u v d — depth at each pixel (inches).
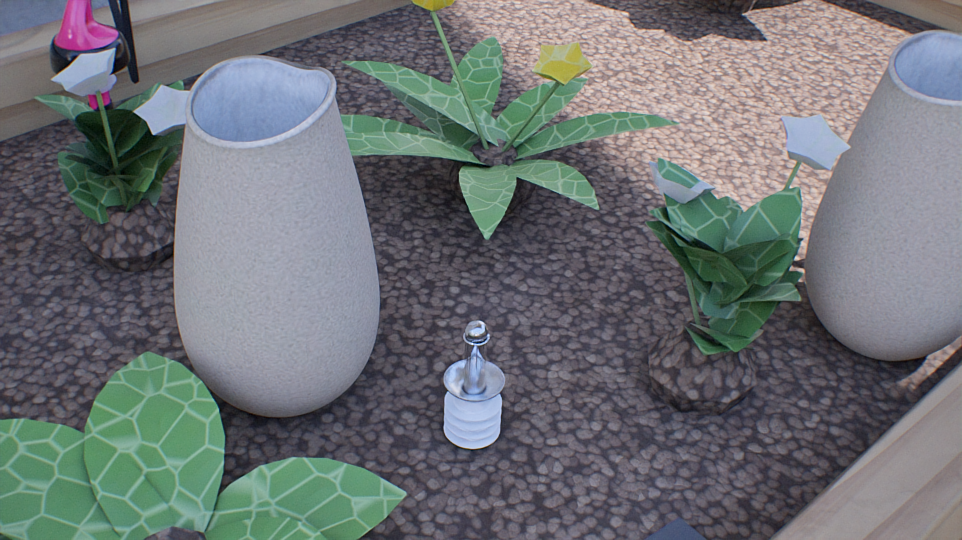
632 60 30.82
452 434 18.58
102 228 21.84
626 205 24.80
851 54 31.74
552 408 19.42
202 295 16.98
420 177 25.44
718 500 17.82
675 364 19.25
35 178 24.84
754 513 17.62
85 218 23.63
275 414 18.37
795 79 30.27
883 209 18.61
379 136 22.40
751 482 18.16
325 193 16.44
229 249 16.37
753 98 29.25
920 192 18.16
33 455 15.88
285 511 15.76
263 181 15.89
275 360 17.26
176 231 17.23
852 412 19.60
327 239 16.70
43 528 14.98
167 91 20.57
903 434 16.44
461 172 22.34
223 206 16.11
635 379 20.11
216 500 15.93
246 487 16.01
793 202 18.10
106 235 21.76
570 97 25.24
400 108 28.07
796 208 18.01
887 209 18.56
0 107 25.72
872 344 19.98
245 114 17.71
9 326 20.66
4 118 25.92
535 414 19.29
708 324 19.58
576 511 17.54
